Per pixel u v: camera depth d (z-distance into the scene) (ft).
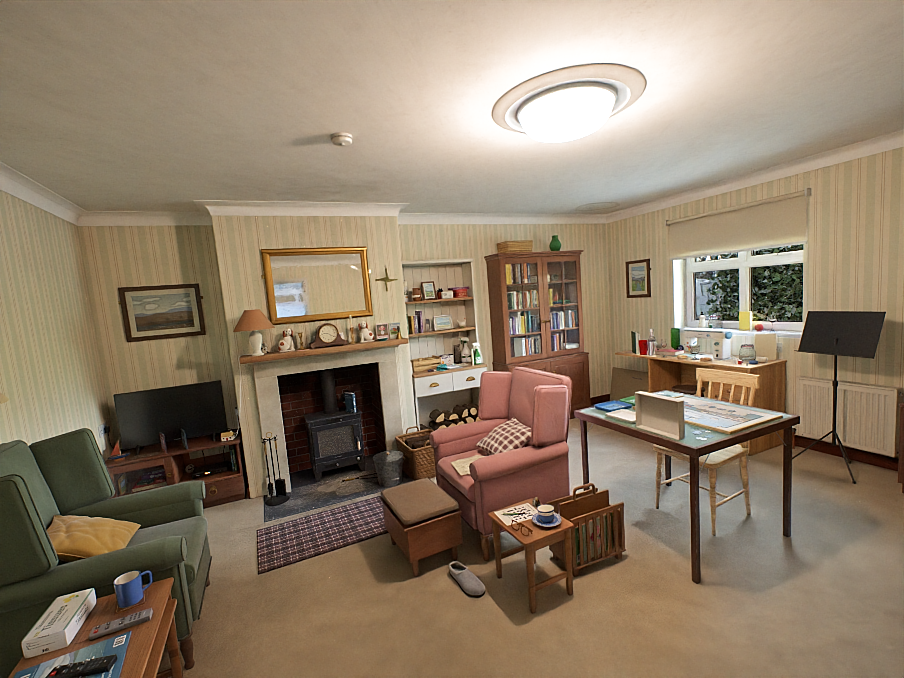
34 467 6.607
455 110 6.463
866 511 8.593
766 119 7.908
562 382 8.535
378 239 12.422
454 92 5.891
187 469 11.623
